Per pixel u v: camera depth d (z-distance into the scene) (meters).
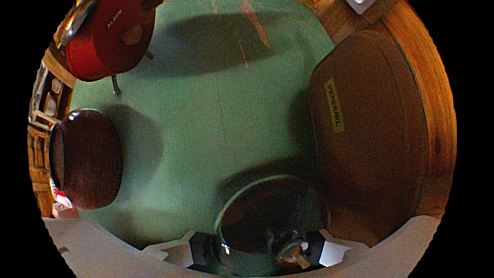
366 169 0.067
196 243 0.066
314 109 0.130
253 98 0.142
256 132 0.138
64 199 0.121
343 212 0.085
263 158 0.136
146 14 0.078
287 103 0.148
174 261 0.054
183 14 0.144
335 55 0.085
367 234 0.056
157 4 0.063
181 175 0.122
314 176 0.143
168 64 0.132
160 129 0.123
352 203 0.077
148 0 0.061
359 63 0.062
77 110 0.068
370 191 0.062
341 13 0.161
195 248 0.065
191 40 0.140
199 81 0.135
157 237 0.107
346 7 0.138
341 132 0.090
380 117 0.056
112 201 0.100
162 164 0.120
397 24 0.074
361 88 0.066
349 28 0.200
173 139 0.124
